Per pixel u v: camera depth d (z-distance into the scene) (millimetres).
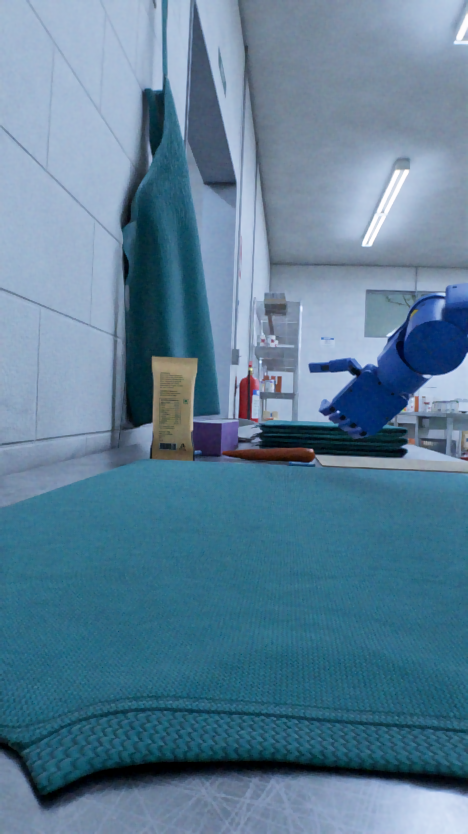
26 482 611
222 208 3307
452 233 6937
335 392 8782
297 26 3222
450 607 252
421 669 186
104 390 1078
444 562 329
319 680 183
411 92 3862
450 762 139
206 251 3321
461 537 398
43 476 664
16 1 661
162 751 139
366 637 215
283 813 123
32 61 714
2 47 638
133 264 1212
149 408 1234
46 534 362
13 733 144
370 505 523
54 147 800
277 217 6663
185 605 244
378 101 4007
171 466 788
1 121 649
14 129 681
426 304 685
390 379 698
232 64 2881
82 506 464
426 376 691
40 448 803
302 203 6164
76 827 116
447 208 6088
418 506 526
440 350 650
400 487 656
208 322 1302
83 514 432
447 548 364
